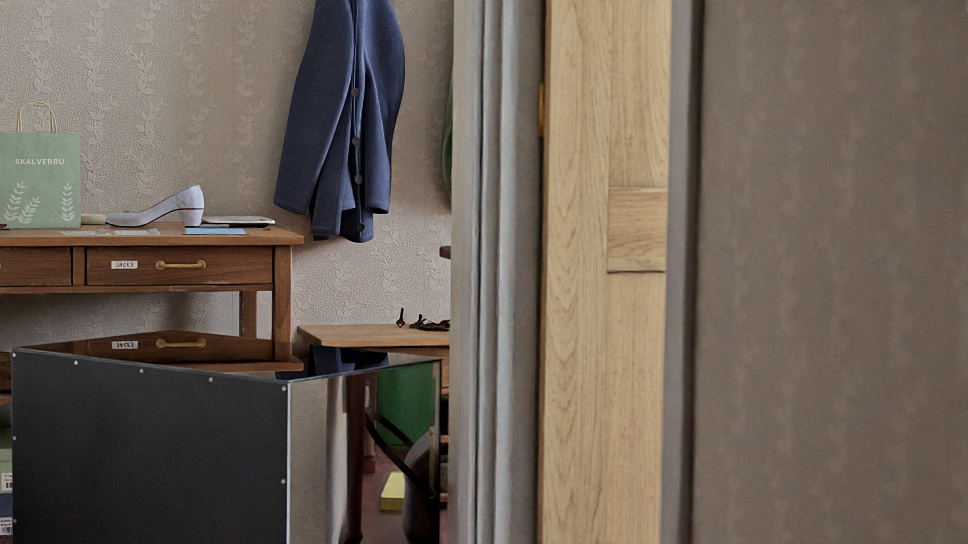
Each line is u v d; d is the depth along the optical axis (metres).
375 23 5.398
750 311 2.324
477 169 3.413
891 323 1.989
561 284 3.416
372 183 5.332
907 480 1.960
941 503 1.895
